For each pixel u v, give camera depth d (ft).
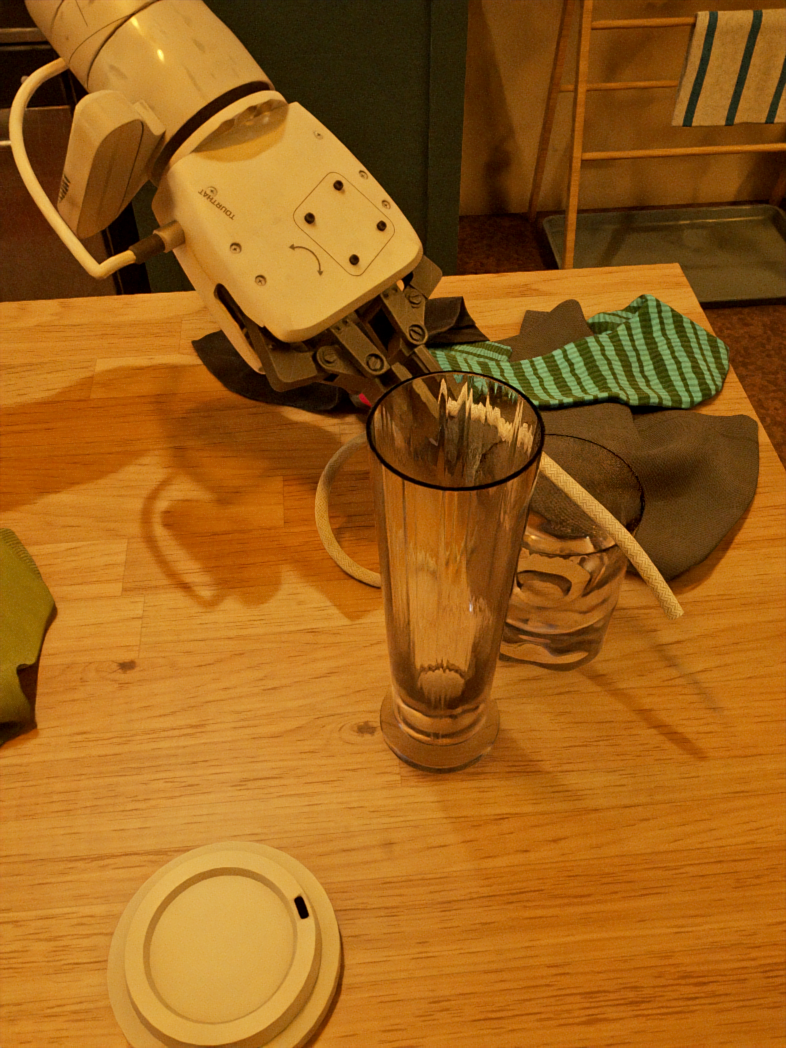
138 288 7.112
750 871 1.400
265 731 1.559
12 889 1.389
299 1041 1.230
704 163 8.199
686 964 1.314
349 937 1.341
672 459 1.807
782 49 6.221
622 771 1.507
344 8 5.144
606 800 1.475
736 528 1.846
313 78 5.395
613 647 1.664
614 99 7.725
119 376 2.162
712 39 6.140
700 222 8.222
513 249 7.989
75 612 1.721
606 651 1.658
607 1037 1.254
